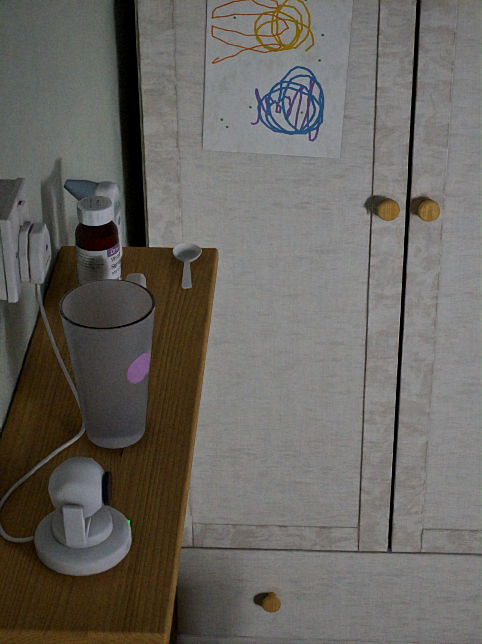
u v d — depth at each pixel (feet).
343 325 8.027
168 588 4.215
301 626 9.190
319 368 8.180
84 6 6.426
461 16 7.085
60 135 5.893
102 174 7.067
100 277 5.423
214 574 9.001
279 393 8.280
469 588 8.964
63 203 5.994
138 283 5.152
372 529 8.742
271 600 8.960
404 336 8.030
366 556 8.869
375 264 7.805
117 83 7.531
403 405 8.267
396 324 7.992
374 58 7.219
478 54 7.182
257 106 7.373
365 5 7.080
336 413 8.333
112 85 7.350
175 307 5.507
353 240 7.751
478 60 7.198
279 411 8.344
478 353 8.080
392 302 7.922
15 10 4.971
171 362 5.196
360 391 8.247
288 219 7.705
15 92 5.000
